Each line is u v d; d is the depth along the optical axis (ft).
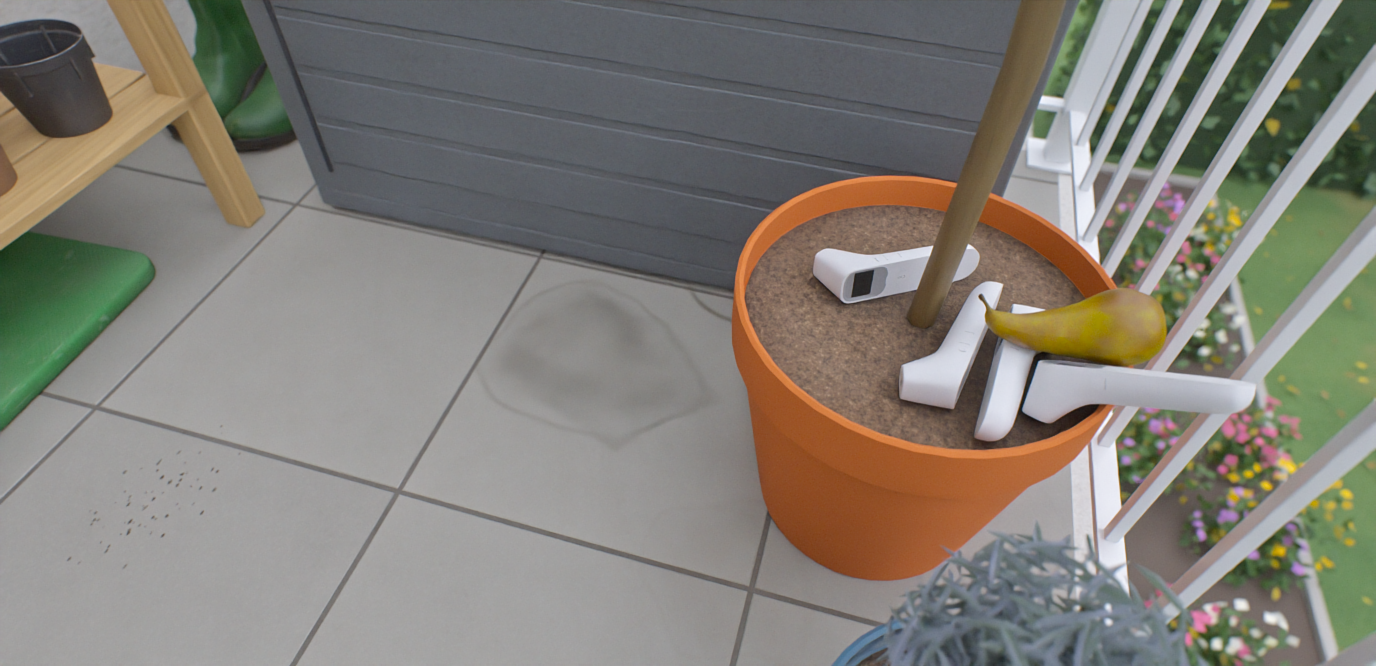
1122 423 2.589
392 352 3.345
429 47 3.067
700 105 2.919
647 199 3.312
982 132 1.792
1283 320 1.759
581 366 3.313
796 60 2.690
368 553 2.737
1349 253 1.589
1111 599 1.290
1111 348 1.972
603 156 3.214
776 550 2.774
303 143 3.654
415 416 3.127
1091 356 2.018
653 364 3.328
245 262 3.695
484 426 3.102
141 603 2.606
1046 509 2.900
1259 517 1.683
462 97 3.207
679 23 2.711
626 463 3.001
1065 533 2.836
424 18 2.979
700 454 3.034
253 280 3.617
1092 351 2.000
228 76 4.414
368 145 3.535
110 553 2.721
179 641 2.526
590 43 2.861
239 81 4.494
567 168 3.322
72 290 3.424
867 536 2.377
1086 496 2.946
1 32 3.039
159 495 2.872
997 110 1.729
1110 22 3.730
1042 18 1.568
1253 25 2.323
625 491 2.920
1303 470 1.574
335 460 2.985
